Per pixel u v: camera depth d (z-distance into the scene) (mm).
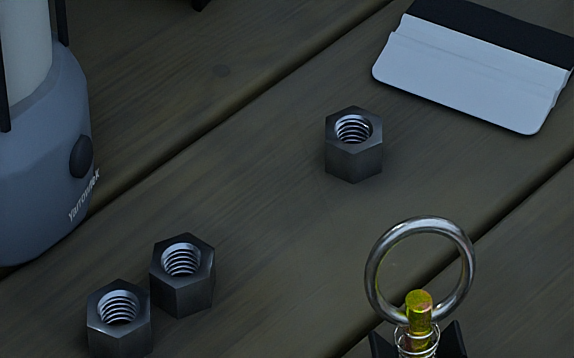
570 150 899
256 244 850
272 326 811
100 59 955
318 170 887
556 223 854
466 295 750
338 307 818
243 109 924
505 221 856
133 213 868
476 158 890
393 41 949
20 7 790
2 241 827
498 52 938
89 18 982
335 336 806
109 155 898
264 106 924
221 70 946
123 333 786
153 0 992
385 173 884
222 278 834
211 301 821
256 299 823
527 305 815
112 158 896
